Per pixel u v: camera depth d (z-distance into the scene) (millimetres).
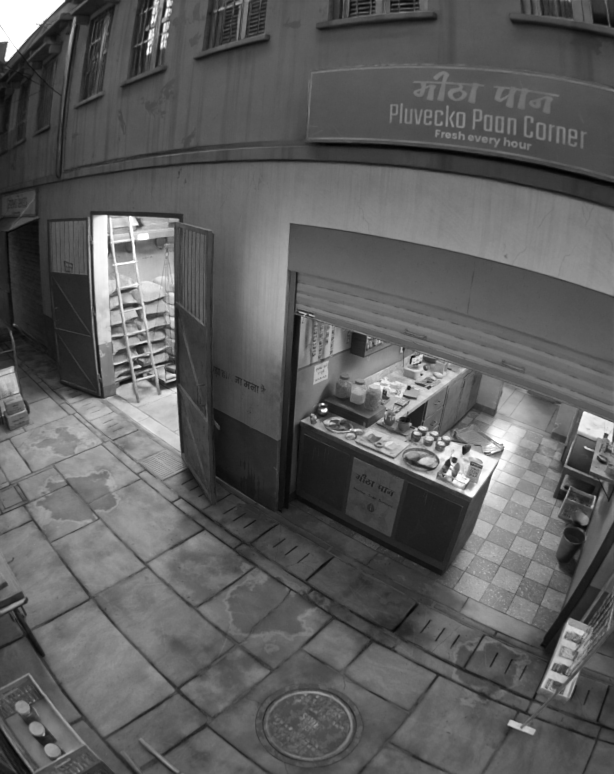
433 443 3662
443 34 1897
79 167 4807
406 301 2724
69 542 3402
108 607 2869
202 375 3692
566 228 1916
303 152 2751
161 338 6567
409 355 5292
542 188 1927
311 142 2654
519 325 2257
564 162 1735
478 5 1675
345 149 2554
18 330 8250
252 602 3108
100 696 2168
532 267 2110
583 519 3696
